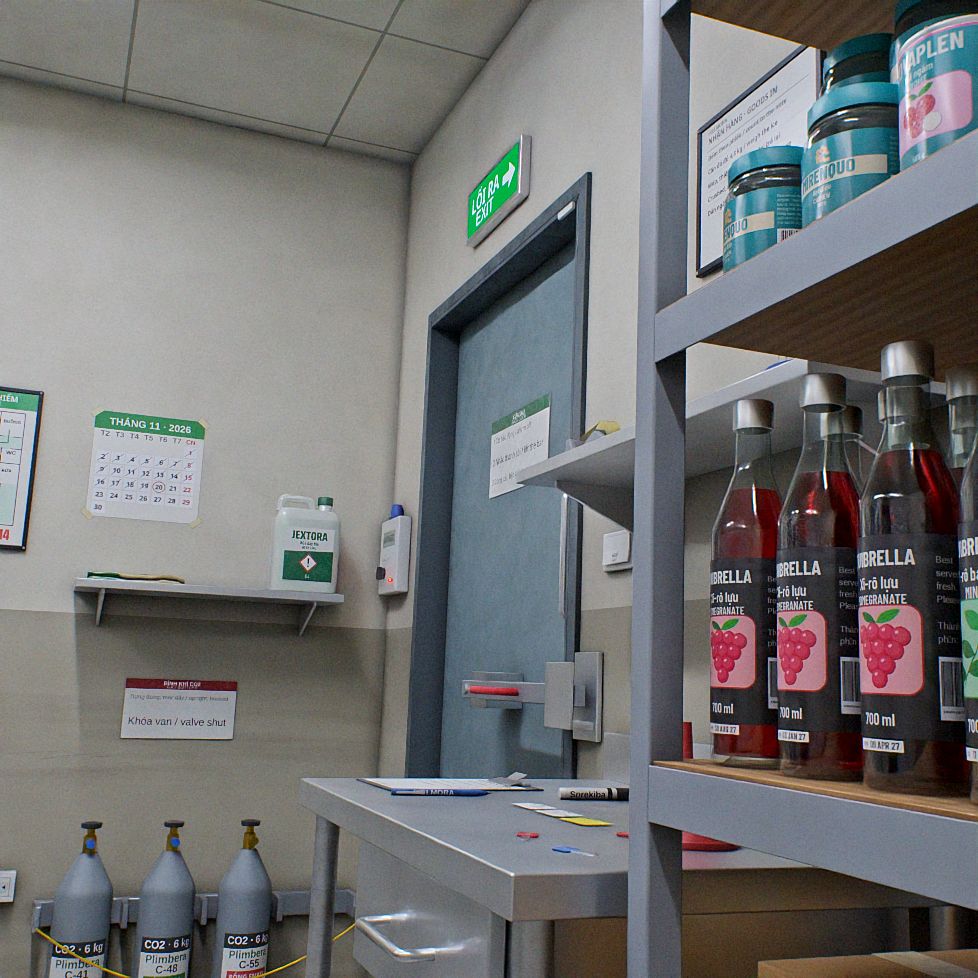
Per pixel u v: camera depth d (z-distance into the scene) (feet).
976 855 2.005
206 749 10.201
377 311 11.458
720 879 3.360
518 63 9.068
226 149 11.119
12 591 9.801
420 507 10.201
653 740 3.109
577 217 7.552
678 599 3.206
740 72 5.874
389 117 10.857
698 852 3.675
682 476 3.273
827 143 2.821
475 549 9.550
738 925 3.594
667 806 2.979
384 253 11.583
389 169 11.746
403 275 11.625
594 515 6.938
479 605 9.324
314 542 10.271
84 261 10.448
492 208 9.039
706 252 5.946
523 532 8.598
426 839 3.812
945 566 2.428
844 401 2.873
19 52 10.024
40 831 9.607
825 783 2.567
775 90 5.498
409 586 10.402
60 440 10.133
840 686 2.662
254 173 11.190
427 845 3.797
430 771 9.818
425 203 11.205
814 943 3.688
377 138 11.288
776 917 3.650
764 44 5.688
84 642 9.954
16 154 10.368
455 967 3.533
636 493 3.314
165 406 10.522
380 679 10.895
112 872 9.766
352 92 10.426
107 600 10.077
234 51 9.834
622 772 6.130
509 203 8.701
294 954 10.224
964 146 2.210
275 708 10.483
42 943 9.491
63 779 9.730
